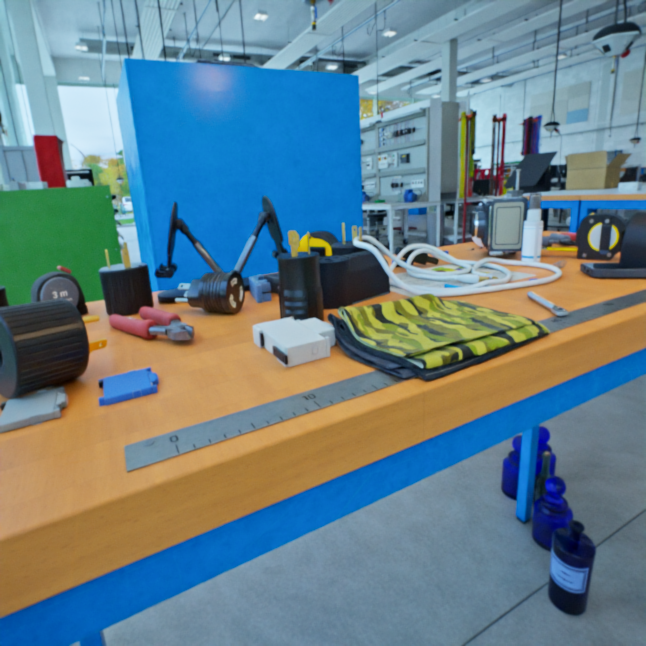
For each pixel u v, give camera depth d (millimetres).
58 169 2935
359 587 1214
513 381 370
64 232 2451
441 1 15140
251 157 1783
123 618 244
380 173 7443
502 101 27226
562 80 23654
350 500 311
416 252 764
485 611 1123
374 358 370
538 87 24950
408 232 8062
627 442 1783
